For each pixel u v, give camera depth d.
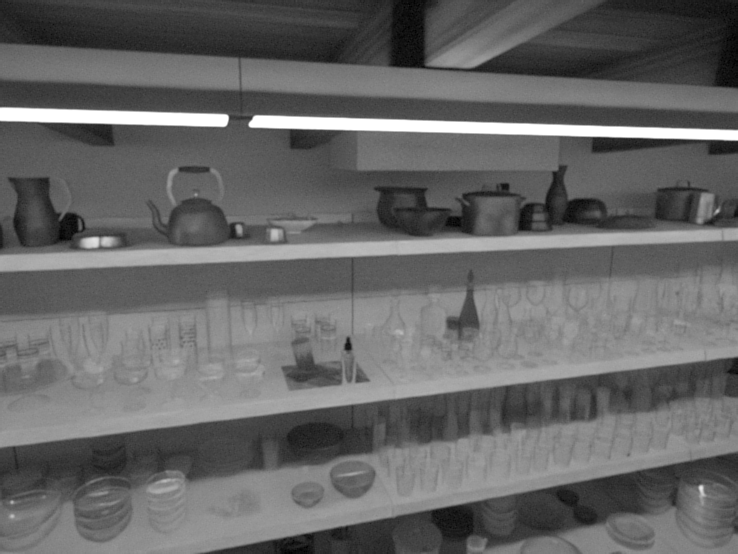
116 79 0.654
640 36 1.171
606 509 2.600
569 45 1.238
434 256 2.330
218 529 1.716
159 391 1.704
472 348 2.125
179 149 1.999
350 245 1.616
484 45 0.657
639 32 1.142
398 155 1.456
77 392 1.693
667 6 0.983
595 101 0.850
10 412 1.554
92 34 1.119
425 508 1.883
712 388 2.836
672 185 2.685
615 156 2.554
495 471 2.052
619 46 1.250
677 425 2.426
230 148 2.050
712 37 1.103
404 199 1.928
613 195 2.595
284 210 2.156
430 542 2.230
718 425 2.429
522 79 0.804
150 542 1.655
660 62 1.233
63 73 0.637
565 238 1.830
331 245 1.598
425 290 2.350
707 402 2.666
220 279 2.087
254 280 2.126
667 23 1.082
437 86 0.770
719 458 3.063
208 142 2.023
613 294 2.650
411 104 0.767
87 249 1.445
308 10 0.986
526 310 2.523
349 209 2.232
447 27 0.683
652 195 2.662
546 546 2.344
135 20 1.033
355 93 0.740
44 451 2.028
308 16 1.019
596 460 2.133
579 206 2.187
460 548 2.329
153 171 1.989
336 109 0.740
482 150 1.524
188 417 1.577
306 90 0.721
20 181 1.452
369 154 1.433
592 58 1.360
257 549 2.315
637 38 1.186
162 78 0.668
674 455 2.193
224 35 1.135
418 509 1.875
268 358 2.001
